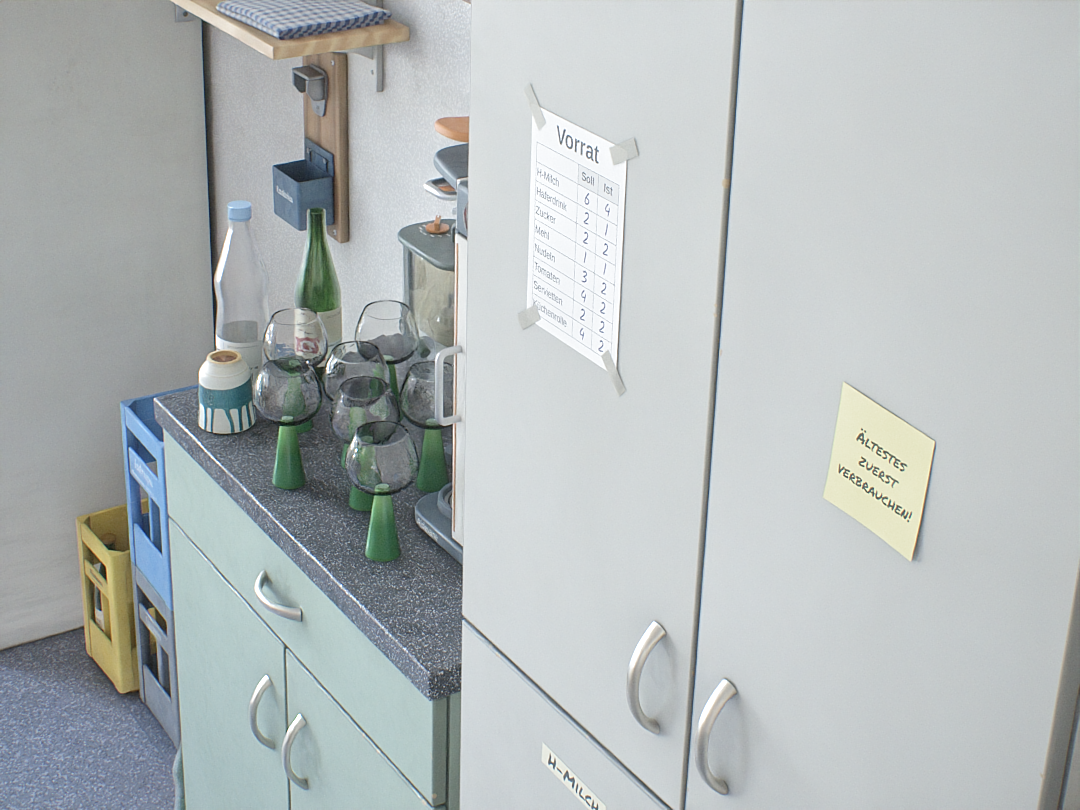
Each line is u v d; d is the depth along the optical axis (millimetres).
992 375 1303
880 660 1466
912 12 1302
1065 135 1205
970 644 1374
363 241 3153
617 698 1819
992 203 1272
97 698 3616
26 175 3437
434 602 2284
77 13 3382
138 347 3681
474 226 1880
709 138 1527
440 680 2157
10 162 3413
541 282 1790
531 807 2015
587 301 1727
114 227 3566
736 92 1491
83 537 3602
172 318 3698
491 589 1997
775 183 1466
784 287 1481
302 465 2533
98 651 3677
